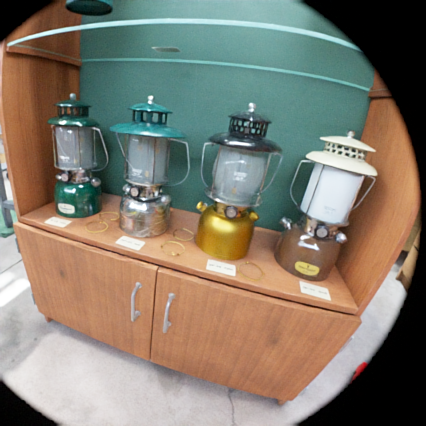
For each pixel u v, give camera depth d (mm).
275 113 604
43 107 620
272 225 736
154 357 674
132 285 564
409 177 337
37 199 686
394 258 361
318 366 495
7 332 765
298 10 474
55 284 676
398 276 1316
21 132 570
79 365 713
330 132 577
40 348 740
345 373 729
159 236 623
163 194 604
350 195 432
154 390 672
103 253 555
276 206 707
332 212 452
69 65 668
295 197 678
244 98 613
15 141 559
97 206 702
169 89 663
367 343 860
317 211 471
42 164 674
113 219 676
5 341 727
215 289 489
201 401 652
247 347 534
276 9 492
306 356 492
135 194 569
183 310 545
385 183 422
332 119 563
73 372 685
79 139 586
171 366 668
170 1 557
